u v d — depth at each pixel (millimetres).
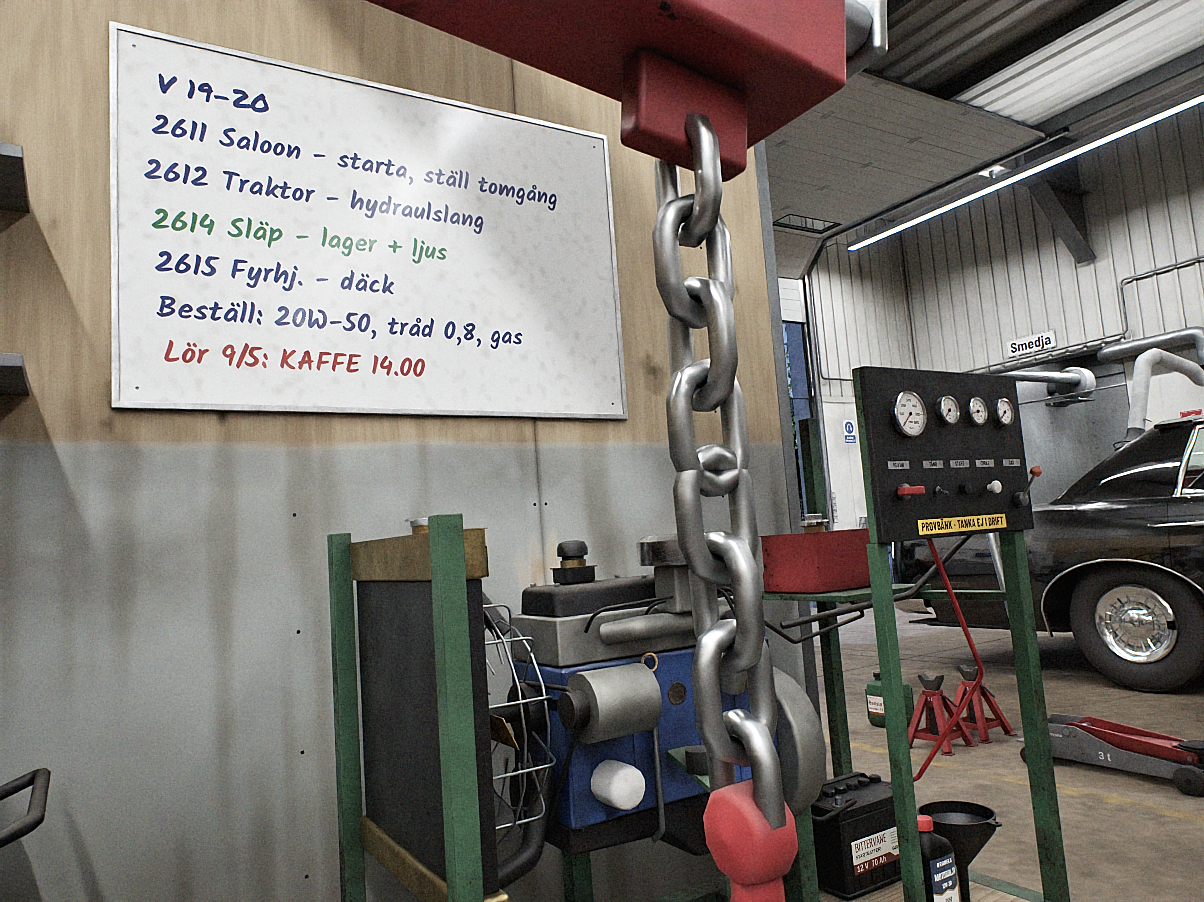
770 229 2708
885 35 252
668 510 2357
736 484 208
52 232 1663
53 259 1658
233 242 1828
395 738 1508
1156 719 3763
